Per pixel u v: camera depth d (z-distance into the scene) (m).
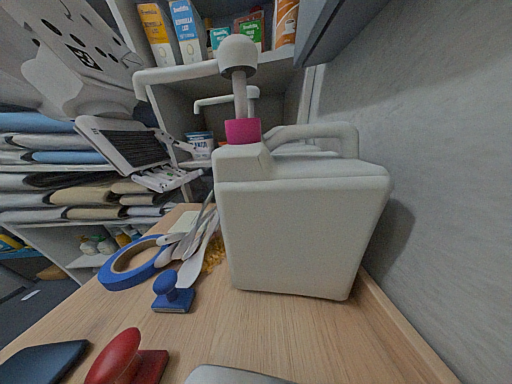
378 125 0.181
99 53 0.191
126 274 0.257
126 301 0.241
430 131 0.134
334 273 0.182
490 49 0.115
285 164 0.166
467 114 0.118
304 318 0.198
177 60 0.446
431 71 0.139
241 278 0.212
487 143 0.110
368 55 0.206
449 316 0.135
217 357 0.176
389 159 0.166
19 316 1.014
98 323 0.223
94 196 0.654
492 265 0.112
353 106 0.226
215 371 0.153
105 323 0.222
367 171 0.128
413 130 0.145
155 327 0.206
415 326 0.160
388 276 0.177
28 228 0.839
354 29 0.217
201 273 0.267
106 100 0.201
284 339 0.182
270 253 0.180
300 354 0.173
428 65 0.142
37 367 0.190
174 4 0.391
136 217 0.749
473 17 0.125
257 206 0.149
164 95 0.494
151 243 0.338
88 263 0.944
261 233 0.166
